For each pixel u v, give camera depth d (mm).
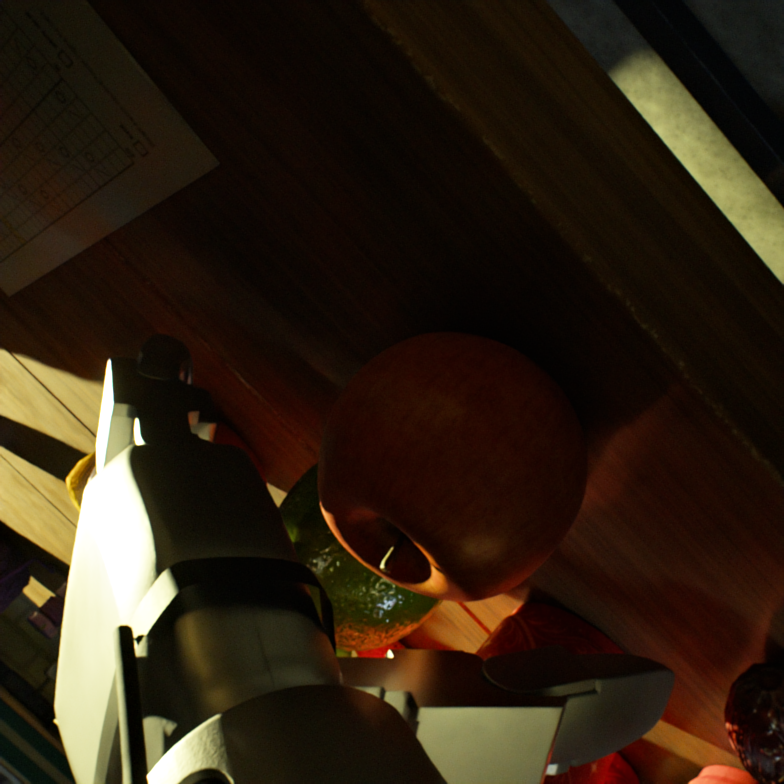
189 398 289
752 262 257
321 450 267
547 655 261
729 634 308
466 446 243
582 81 245
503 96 234
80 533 253
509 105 234
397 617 325
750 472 252
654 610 324
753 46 1047
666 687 276
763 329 255
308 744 183
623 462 280
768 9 1012
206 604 213
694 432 254
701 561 290
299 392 366
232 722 190
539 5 243
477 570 248
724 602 297
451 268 267
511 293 259
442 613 427
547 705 241
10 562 863
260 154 282
